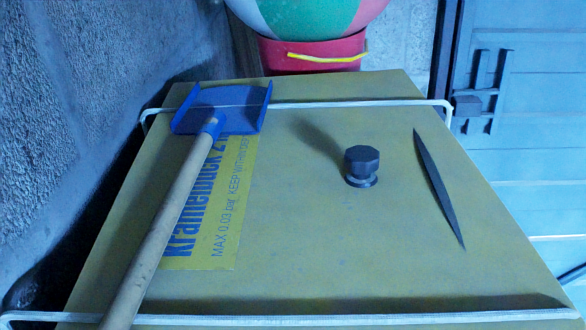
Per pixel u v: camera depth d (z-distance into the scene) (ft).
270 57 1.976
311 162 1.221
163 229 0.927
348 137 1.331
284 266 0.889
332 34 1.815
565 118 3.879
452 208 1.010
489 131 3.945
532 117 3.888
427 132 1.335
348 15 1.706
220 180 1.165
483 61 3.563
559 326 0.727
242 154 1.274
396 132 1.344
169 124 1.381
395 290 0.822
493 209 1.006
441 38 3.354
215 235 0.979
